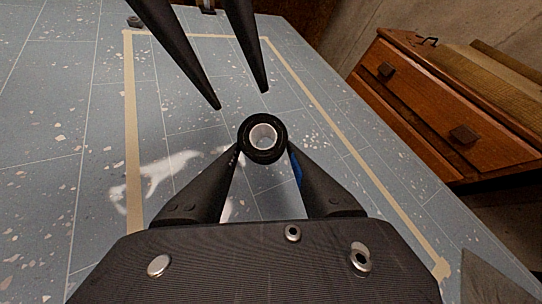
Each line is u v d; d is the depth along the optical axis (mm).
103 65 349
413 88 583
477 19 610
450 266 282
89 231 197
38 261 174
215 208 81
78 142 250
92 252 187
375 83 710
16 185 204
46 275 170
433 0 699
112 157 250
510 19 549
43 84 290
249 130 154
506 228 681
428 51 601
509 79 449
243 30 146
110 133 270
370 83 730
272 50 574
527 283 300
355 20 1025
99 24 423
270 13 1200
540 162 398
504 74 470
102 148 254
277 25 717
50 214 197
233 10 142
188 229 53
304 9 1282
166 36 106
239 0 136
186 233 52
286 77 497
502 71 487
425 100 561
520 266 317
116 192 226
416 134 598
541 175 552
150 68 378
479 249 316
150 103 323
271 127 155
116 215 212
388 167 383
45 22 380
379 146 419
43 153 231
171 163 266
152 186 241
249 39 147
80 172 229
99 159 244
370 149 404
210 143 305
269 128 163
